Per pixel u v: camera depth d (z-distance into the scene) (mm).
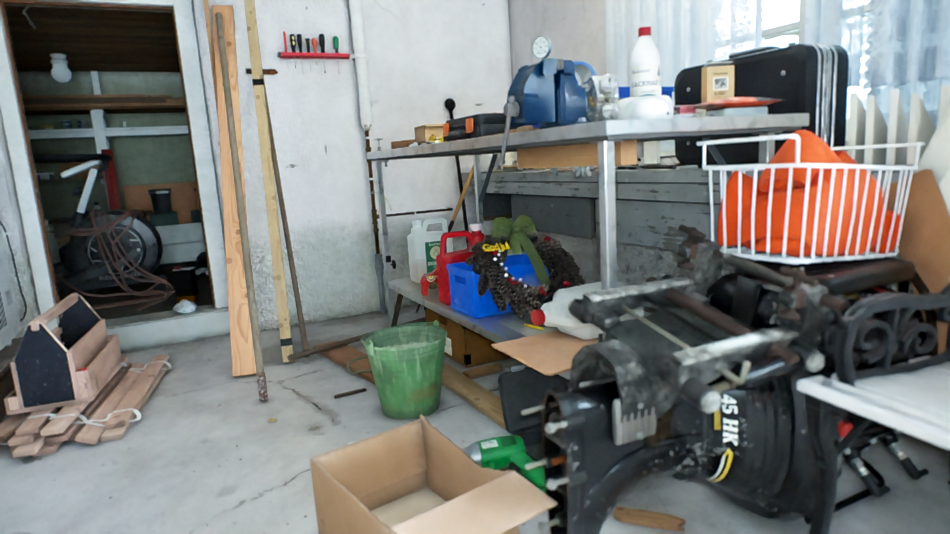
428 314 2801
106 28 3567
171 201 5260
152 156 5181
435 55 3520
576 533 1151
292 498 1587
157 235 3879
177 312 3245
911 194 1395
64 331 2555
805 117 1546
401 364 1967
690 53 2661
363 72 3265
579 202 2635
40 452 1929
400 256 3583
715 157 1706
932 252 1362
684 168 2161
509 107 1540
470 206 3741
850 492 1459
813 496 1257
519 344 1786
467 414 2043
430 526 1102
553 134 1461
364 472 1460
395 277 3586
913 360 1193
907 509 1380
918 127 1410
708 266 1380
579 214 2646
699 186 2010
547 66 1520
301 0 3162
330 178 3344
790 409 1216
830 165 1231
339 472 1421
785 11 2326
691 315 1283
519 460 1577
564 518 1165
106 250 3697
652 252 2843
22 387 2089
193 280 3467
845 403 1013
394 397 2014
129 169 5120
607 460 1149
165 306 3409
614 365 1122
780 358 1099
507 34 3702
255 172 3172
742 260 1297
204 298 3564
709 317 1249
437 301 2445
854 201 1290
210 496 1623
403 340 2220
